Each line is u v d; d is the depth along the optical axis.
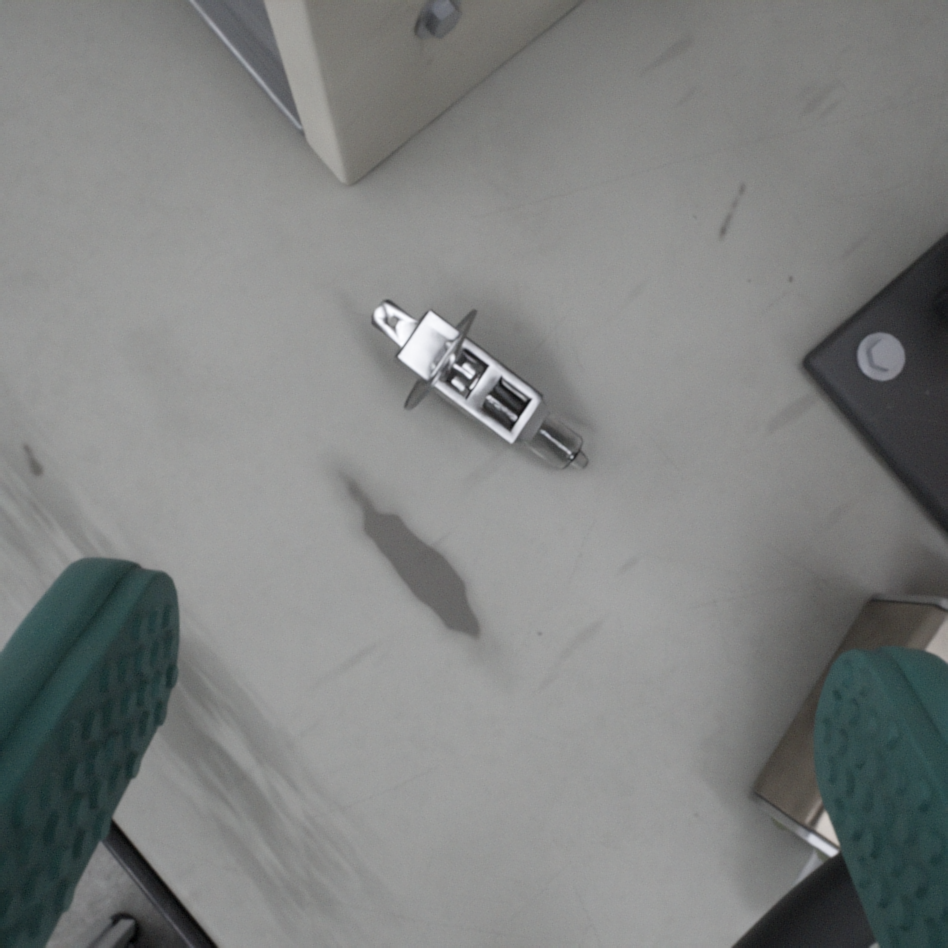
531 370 0.200
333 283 0.200
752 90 0.208
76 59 0.201
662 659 0.197
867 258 0.206
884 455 0.199
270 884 0.189
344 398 0.198
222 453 0.195
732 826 0.195
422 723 0.193
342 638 0.194
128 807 0.189
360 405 0.198
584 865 0.192
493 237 0.202
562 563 0.197
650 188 0.205
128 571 0.102
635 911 0.192
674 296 0.203
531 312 0.201
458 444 0.198
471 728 0.193
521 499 0.198
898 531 0.201
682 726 0.196
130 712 0.096
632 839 0.193
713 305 0.203
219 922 0.188
